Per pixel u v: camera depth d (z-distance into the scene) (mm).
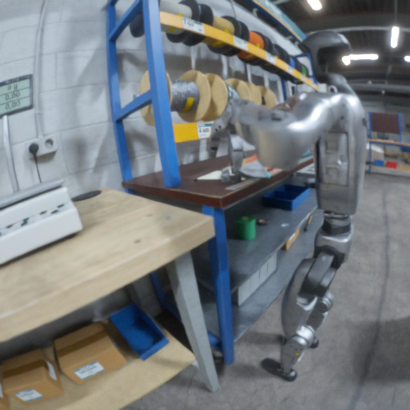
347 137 335
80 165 768
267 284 1147
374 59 6052
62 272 230
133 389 522
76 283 209
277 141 219
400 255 1173
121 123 823
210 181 636
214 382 621
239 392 639
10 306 149
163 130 563
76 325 812
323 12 3608
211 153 566
